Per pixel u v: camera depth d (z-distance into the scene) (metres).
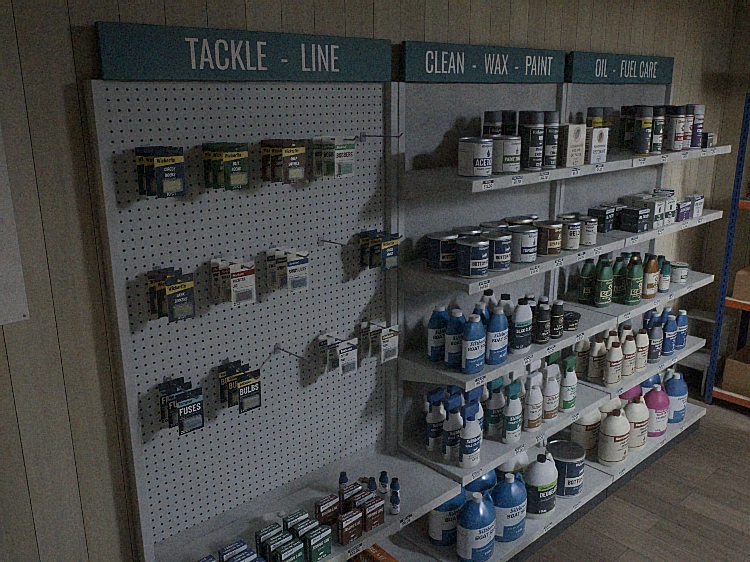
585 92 3.041
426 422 2.515
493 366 2.392
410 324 2.547
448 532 2.588
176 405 1.857
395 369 2.494
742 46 3.983
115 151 1.680
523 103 2.752
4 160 1.542
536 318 2.638
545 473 2.727
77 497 1.823
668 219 3.106
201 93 1.804
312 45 1.975
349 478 2.394
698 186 4.133
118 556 1.941
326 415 2.343
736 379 3.942
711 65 3.931
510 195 2.812
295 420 2.252
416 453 2.518
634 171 3.487
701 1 3.694
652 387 3.618
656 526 2.926
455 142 2.520
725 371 3.981
